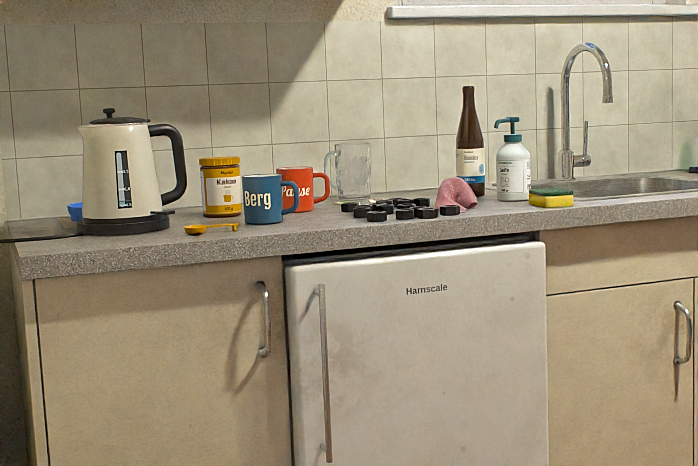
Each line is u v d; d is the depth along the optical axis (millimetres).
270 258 1859
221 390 1853
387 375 1928
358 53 2491
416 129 2570
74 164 2275
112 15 2271
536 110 2691
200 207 2370
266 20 2400
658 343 2202
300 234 1833
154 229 1921
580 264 2106
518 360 2030
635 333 2176
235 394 1864
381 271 1899
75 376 1754
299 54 2437
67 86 2251
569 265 2096
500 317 2004
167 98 2334
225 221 2056
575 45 2712
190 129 2361
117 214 1894
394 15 2484
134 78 2302
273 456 1904
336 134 2494
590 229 2105
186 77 2345
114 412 1786
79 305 1743
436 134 2592
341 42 2472
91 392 1767
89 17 2254
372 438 1931
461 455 2006
